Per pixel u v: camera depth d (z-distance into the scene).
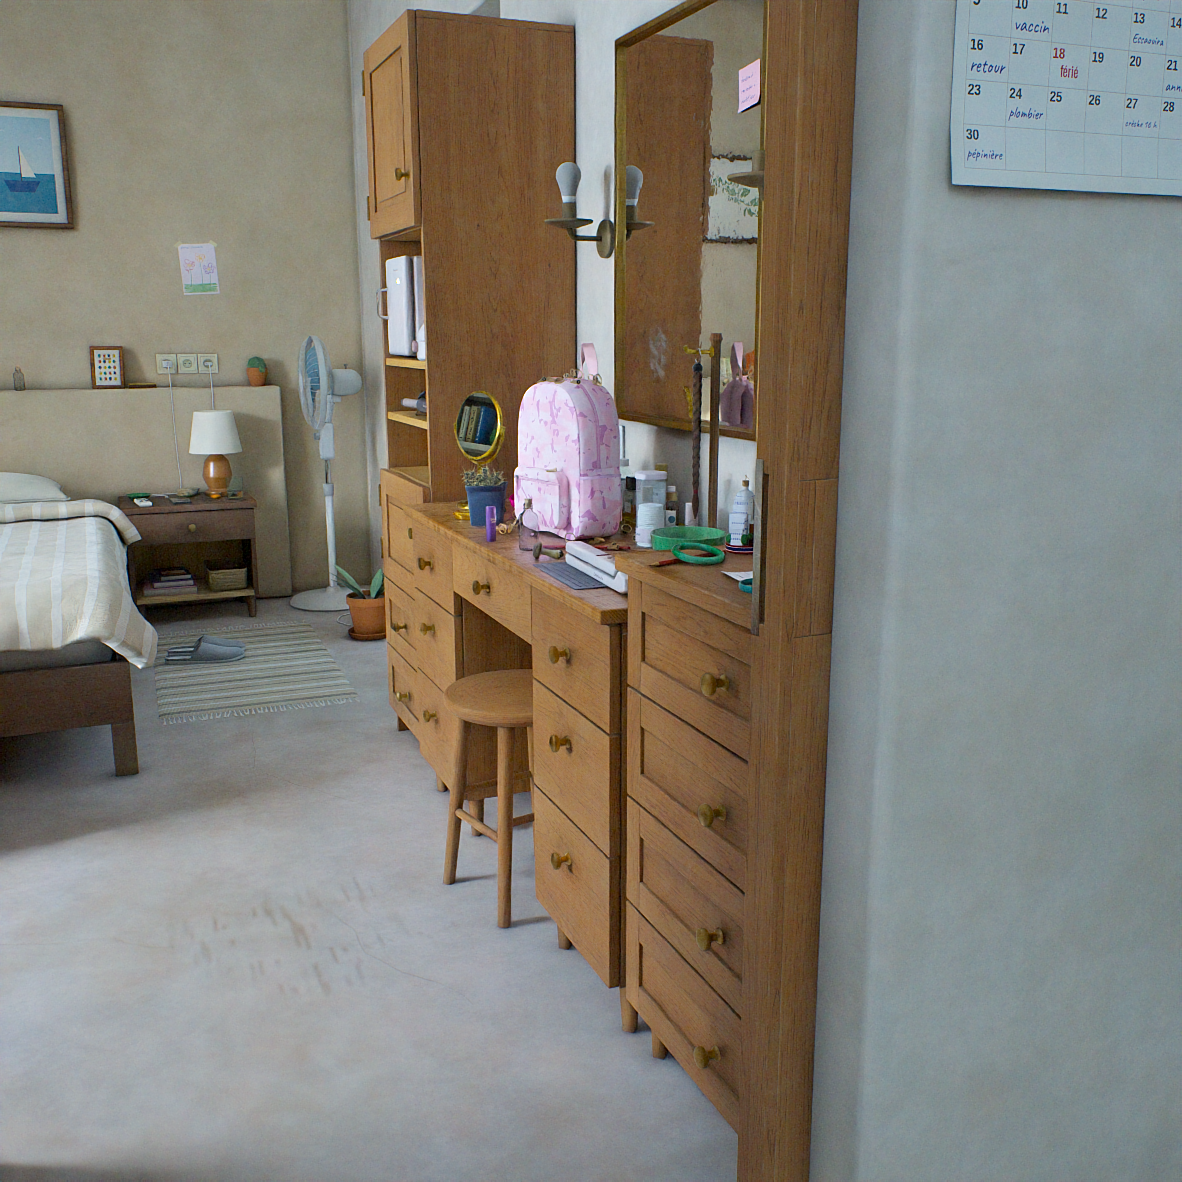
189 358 5.123
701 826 1.638
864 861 1.008
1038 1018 1.104
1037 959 1.088
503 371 2.998
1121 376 0.991
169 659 4.264
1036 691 1.022
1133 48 0.929
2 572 3.269
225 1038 2.016
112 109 4.834
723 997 1.620
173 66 4.891
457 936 2.355
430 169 2.830
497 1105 1.840
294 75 5.079
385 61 2.985
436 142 2.823
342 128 5.197
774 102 0.966
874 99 0.910
